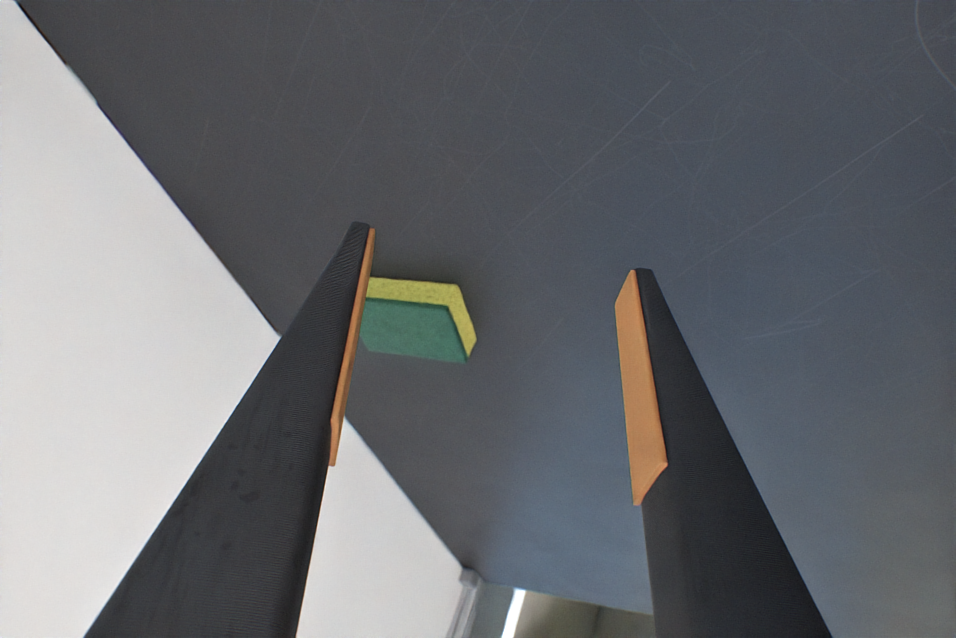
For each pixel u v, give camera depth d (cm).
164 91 45.1
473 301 51.8
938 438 47.8
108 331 49.3
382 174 44.9
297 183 47.9
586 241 43.9
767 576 11.5
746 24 31.3
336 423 12.2
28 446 44.8
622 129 37.2
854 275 39.7
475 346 55.9
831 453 52.5
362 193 46.7
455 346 52.4
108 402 49.5
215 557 10.2
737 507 12.3
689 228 40.7
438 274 50.6
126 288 50.4
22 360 44.3
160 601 9.7
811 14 30.2
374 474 77.3
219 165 48.9
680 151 37.1
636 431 14.1
